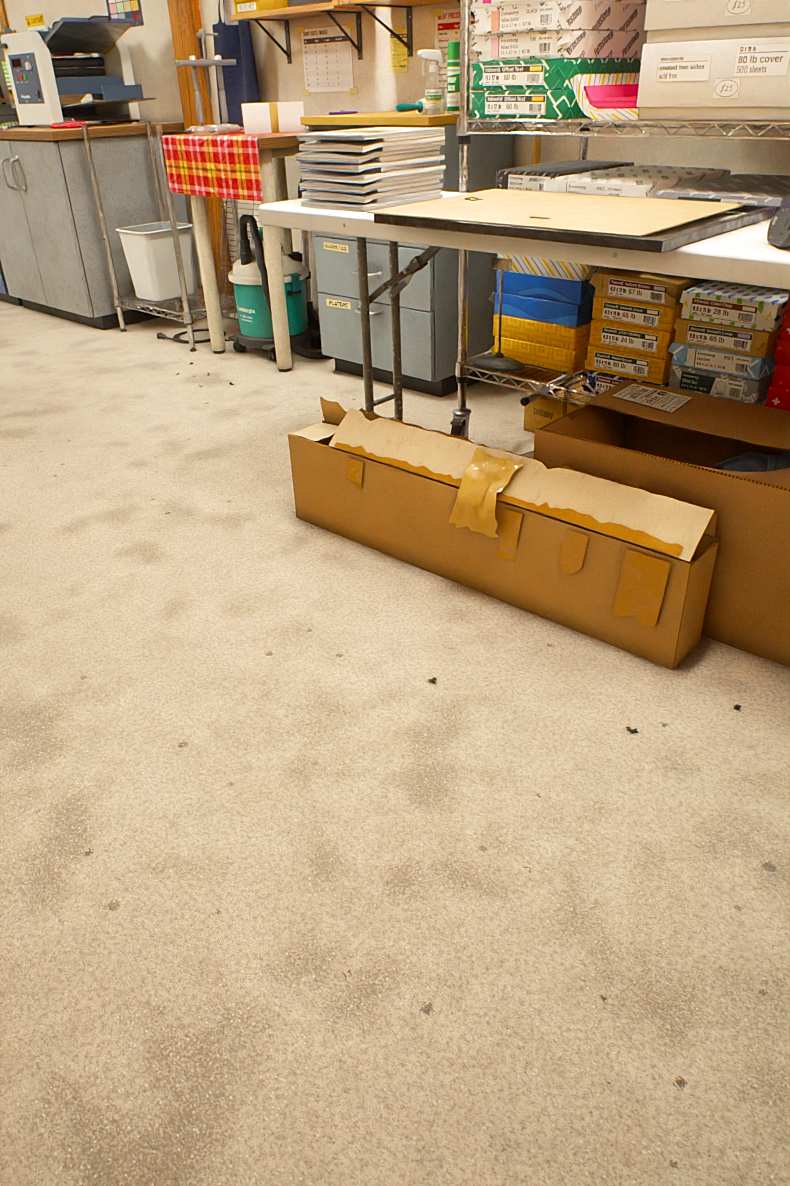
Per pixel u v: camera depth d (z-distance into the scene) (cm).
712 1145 90.0
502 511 174.1
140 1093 96.5
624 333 202.9
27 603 190.4
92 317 408.3
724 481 154.5
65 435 282.9
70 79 380.0
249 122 308.7
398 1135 91.9
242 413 296.3
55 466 259.7
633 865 122.4
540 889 119.3
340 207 193.1
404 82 308.1
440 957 110.5
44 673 167.2
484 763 141.6
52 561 207.1
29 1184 88.6
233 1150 91.0
